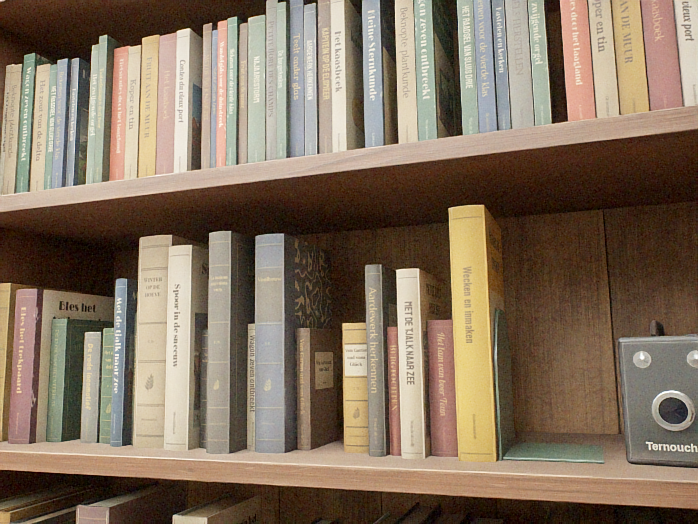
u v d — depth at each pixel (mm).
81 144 789
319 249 750
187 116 722
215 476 598
